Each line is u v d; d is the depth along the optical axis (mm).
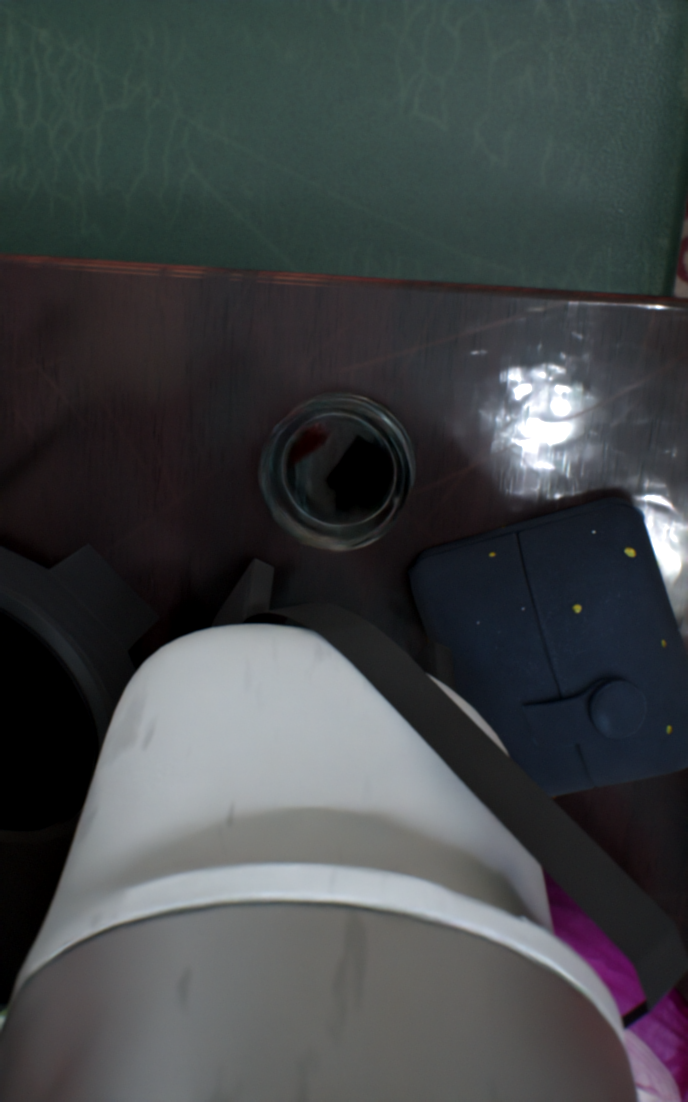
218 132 405
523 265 391
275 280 236
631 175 378
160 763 121
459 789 128
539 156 381
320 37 388
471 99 381
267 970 86
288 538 249
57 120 419
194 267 242
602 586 197
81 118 417
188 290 242
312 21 387
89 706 219
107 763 129
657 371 221
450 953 90
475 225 391
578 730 192
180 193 414
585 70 372
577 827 124
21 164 427
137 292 245
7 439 261
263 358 241
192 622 260
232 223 411
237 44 396
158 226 419
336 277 234
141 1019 85
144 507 256
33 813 214
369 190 396
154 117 410
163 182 414
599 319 221
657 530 228
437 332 230
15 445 261
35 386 256
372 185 395
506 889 120
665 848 243
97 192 422
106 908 99
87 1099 82
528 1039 87
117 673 229
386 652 144
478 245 392
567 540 212
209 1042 81
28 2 412
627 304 219
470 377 231
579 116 376
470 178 387
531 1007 90
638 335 220
